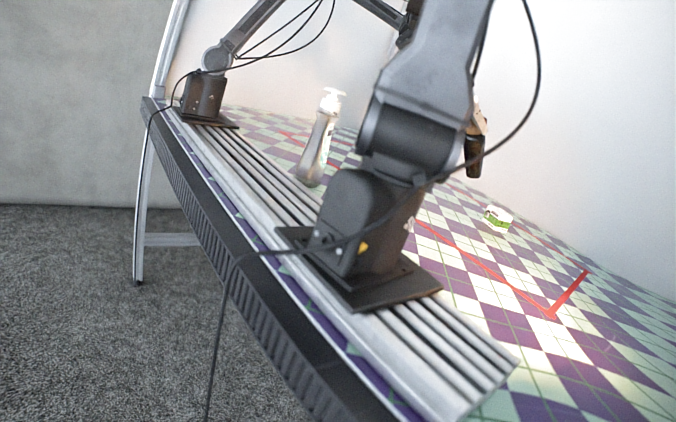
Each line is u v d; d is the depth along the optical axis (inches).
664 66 27.84
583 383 11.13
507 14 40.31
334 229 11.31
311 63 50.17
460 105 10.12
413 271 13.35
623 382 12.04
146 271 51.63
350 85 55.97
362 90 57.80
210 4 37.75
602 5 31.38
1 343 30.28
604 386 11.36
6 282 36.84
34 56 44.82
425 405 8.17
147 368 34.87
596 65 31.78
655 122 28.00
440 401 7.79
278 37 45.29
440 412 7.93
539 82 10.19
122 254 52.81
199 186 18.54
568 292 20.36
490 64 43.37
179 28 35.85
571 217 34.63
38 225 49.14
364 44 53.60
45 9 43.28
